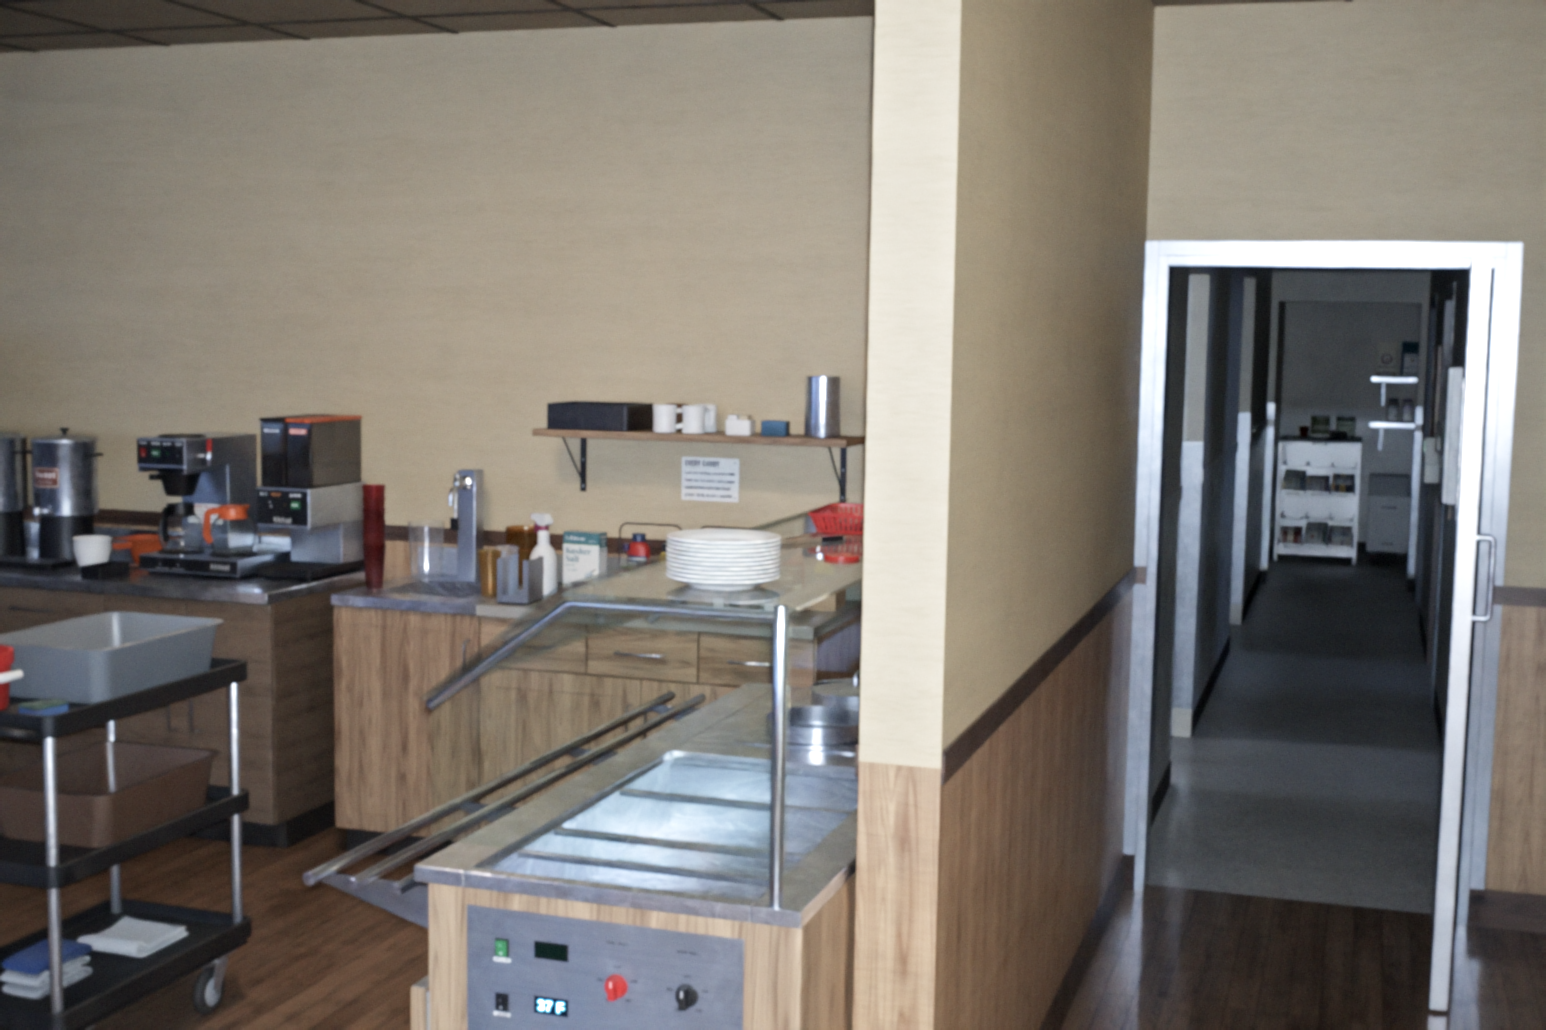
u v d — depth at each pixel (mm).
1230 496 10174
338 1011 4860
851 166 6127
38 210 7161
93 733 6472
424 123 6603
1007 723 3880
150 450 6528
